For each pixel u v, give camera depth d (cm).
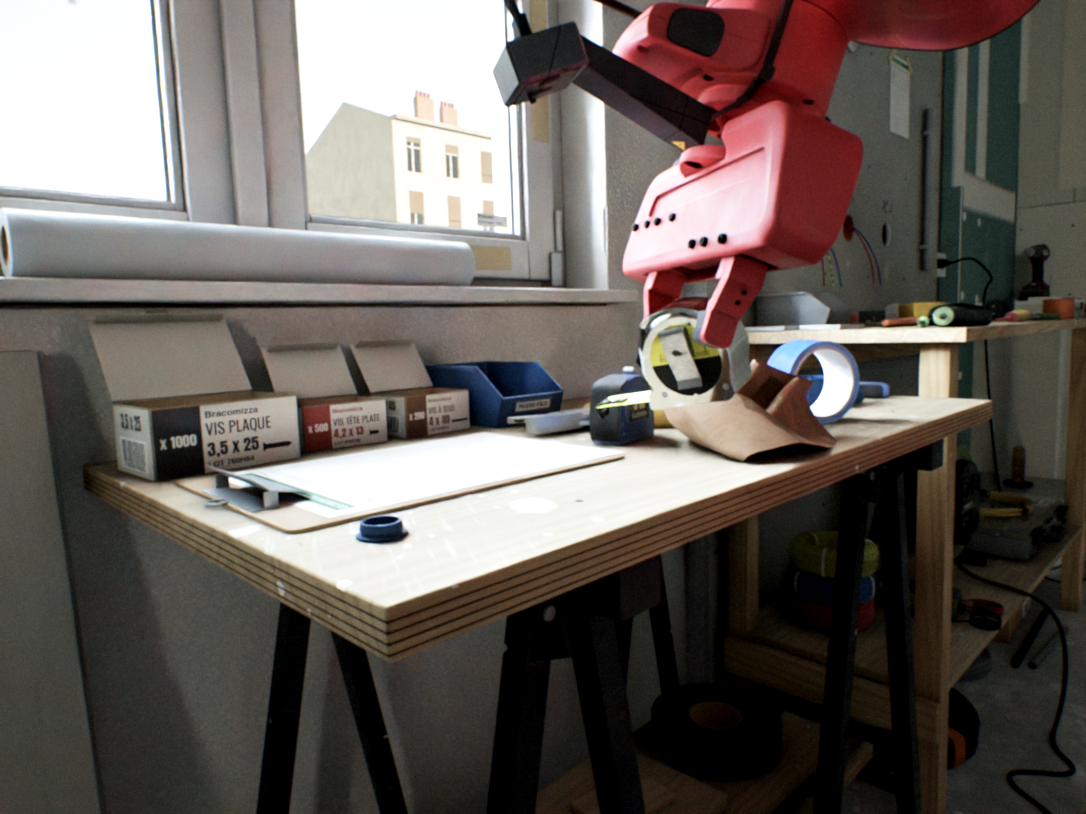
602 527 43.0
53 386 70.6
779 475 56.8
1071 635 194.3
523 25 39.4
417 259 96.7
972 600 152.8
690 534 48.3
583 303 125.8
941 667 118.0
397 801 90.4
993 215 276.7
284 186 94.3
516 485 55.3
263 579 41.1
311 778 92.5
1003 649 187.5
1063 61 284.2
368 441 78.0
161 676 79.0
